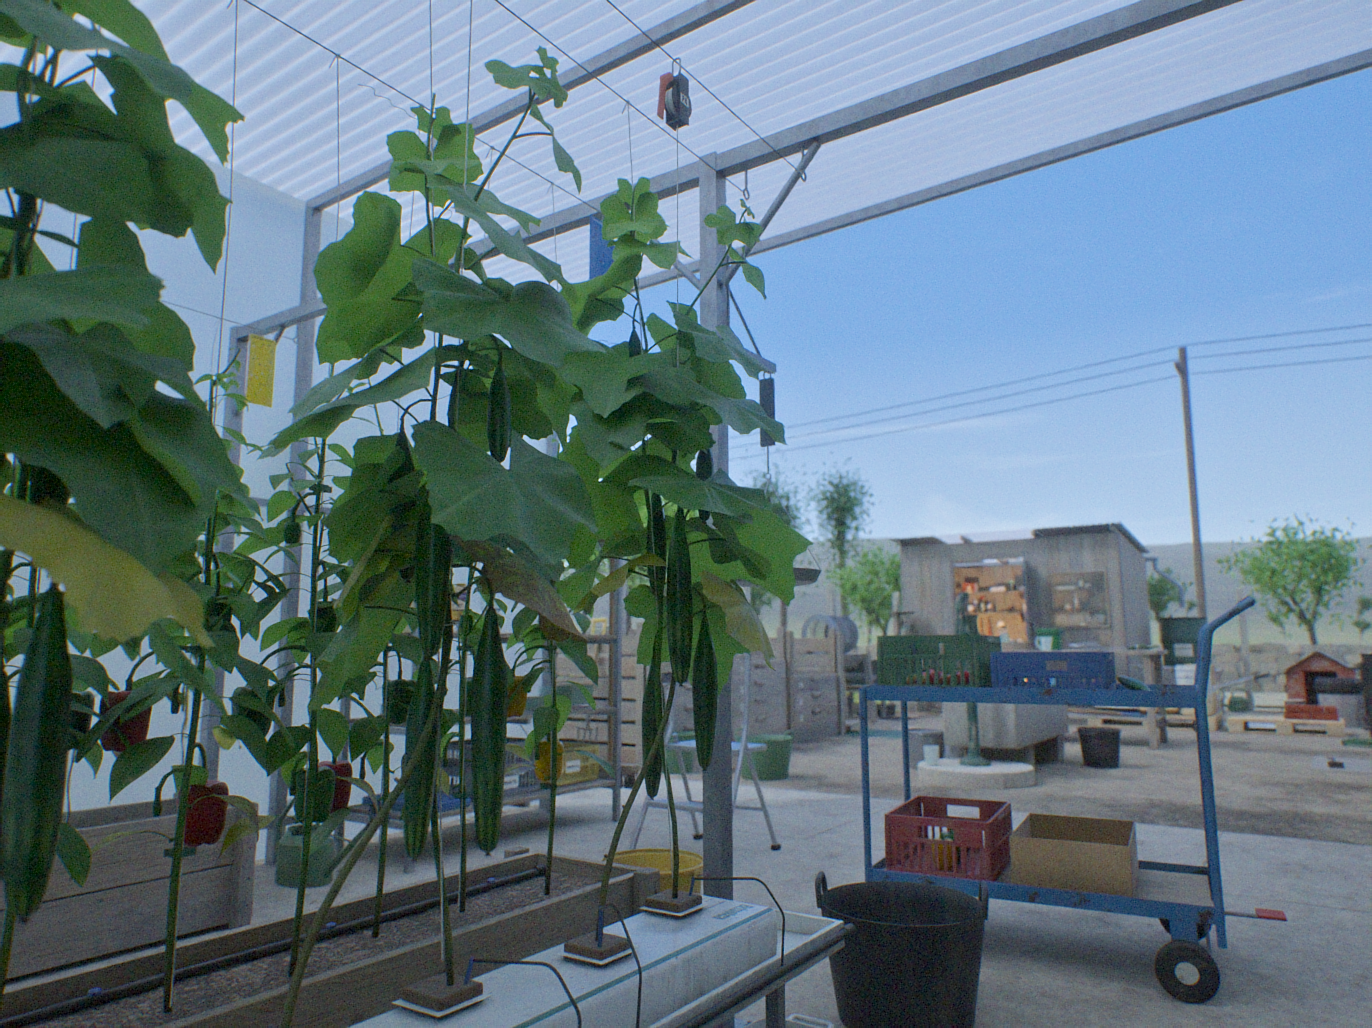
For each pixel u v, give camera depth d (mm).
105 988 1434
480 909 1876
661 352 1727
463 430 1431
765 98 3465
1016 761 6203
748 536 1801
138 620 729
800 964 1579
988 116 3602
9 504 714
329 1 2901
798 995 2283
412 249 1423
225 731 3012
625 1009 1271
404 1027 1121
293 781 1577
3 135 840
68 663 802
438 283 1152
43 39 712
